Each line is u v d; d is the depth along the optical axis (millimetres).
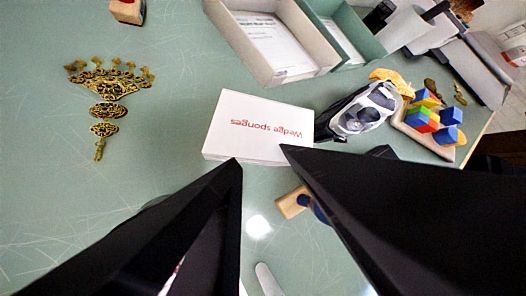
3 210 99
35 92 124
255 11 250
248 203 154
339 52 246
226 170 60
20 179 106
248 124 102
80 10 157
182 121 157
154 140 143
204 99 173
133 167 130
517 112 649
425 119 274
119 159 129
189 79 175
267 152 100
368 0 435
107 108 132
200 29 204
